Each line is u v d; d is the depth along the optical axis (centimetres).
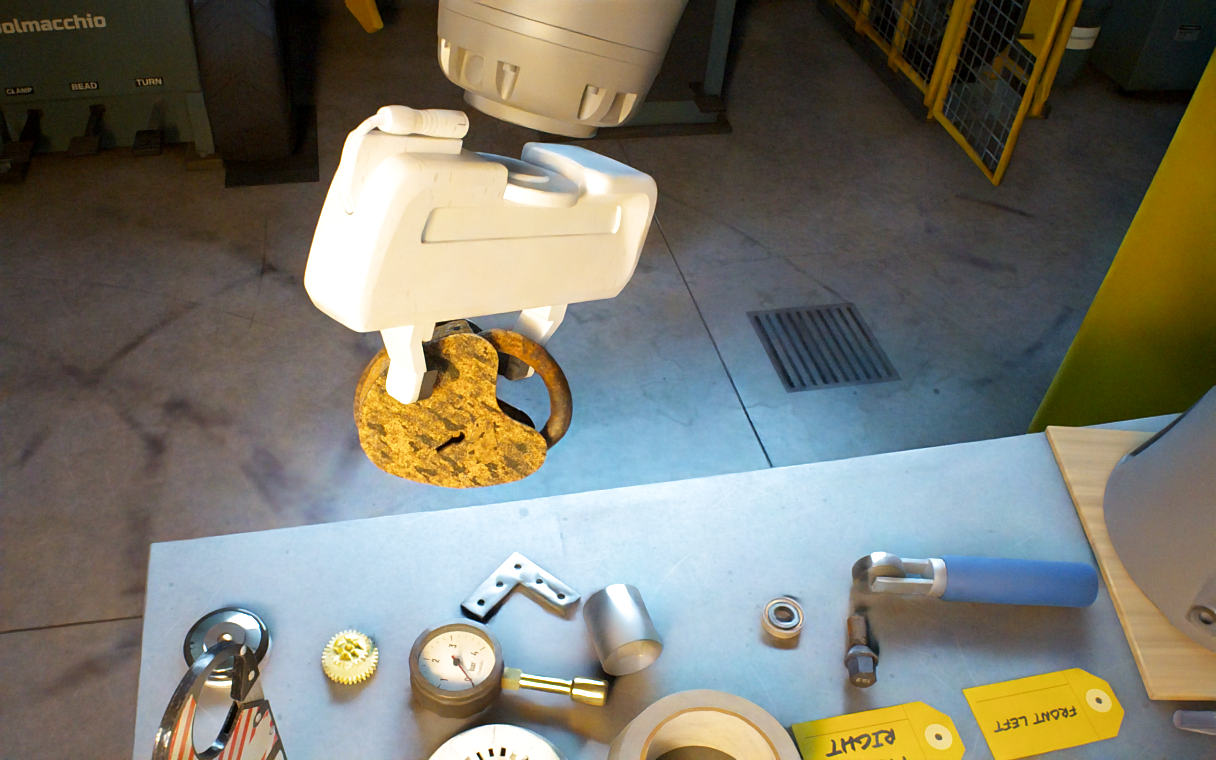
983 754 64.7
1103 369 182.1
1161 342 171.7
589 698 64.4
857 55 347.6
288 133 250.1
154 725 62.4
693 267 249.9
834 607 72.6
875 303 244.4
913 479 82.3
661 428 208.7
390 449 50.6
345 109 295.7
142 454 193.9
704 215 267.1
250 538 73.6
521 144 287.3
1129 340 175.9
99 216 249.7
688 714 61.0
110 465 191.3
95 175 263.0
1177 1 314.9
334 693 65.1
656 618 71.0
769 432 209.9
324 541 73.9
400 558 73.3
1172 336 169.7
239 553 72.6
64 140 263.1
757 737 60.5
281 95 238.8
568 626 70.1
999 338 238.0
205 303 227.9
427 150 41.7
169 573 70.9
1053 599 71.8
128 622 166.7
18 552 175.0
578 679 64.9
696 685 67.3
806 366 226.6
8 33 234.2
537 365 52.3
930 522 79.1
